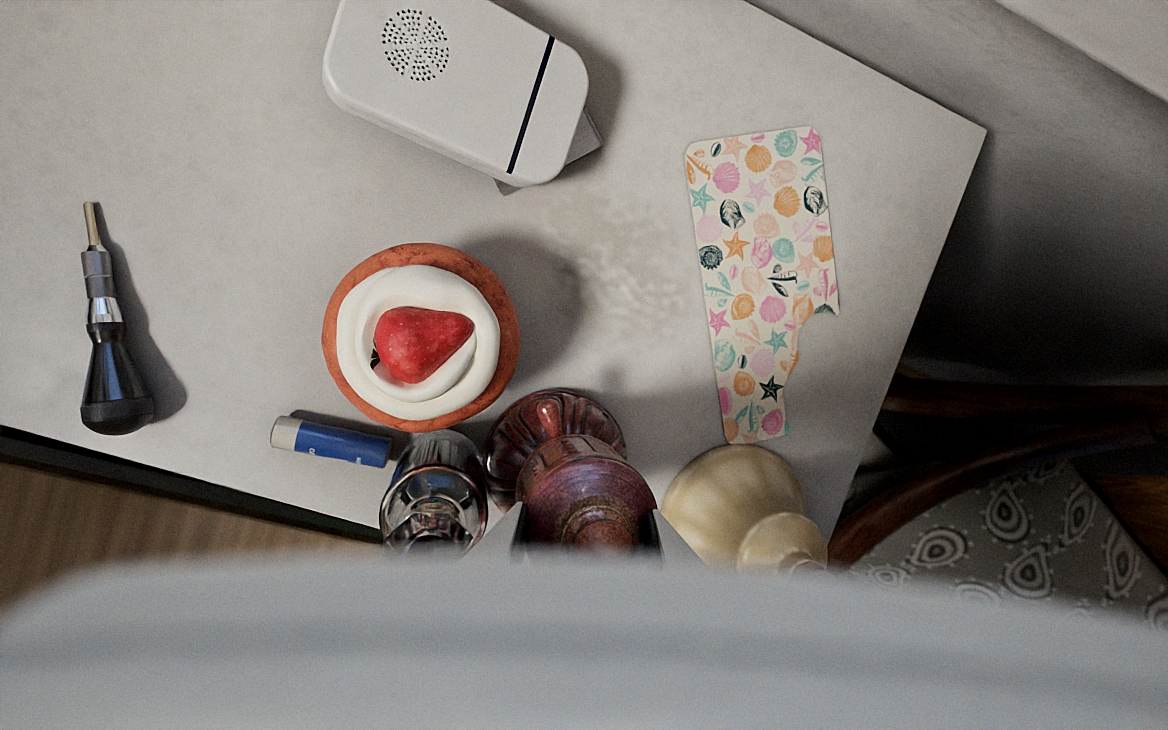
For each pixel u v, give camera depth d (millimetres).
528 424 271
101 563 390
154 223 255
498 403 290
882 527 641
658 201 295
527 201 282
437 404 223
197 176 256
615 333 298
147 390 253
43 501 380
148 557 395
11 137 242
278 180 262
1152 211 383
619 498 201
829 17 314
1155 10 159
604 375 299
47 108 244
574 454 215
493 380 237
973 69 313
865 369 326
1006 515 648
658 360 303
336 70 214
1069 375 878
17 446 405
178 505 395
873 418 330
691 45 290
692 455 312
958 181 325
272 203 263
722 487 296
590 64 282
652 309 300
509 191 280
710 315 305
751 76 297
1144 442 533
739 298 307
